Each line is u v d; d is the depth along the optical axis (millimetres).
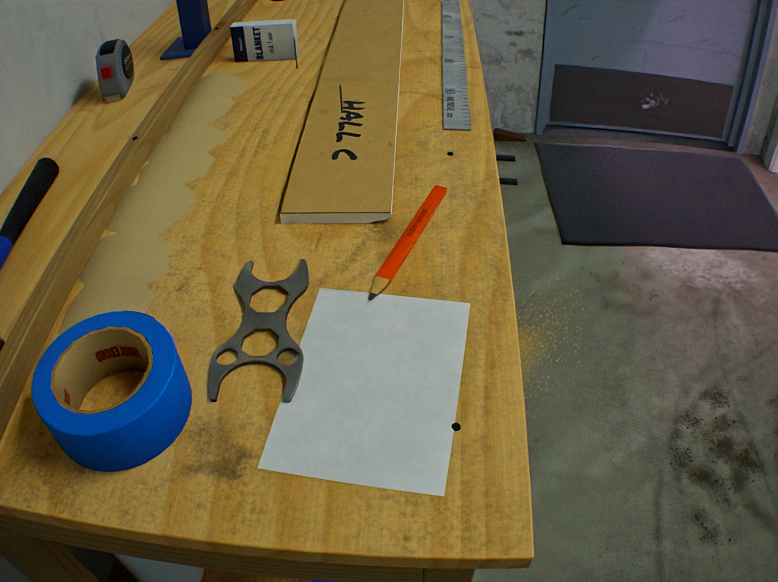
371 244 588
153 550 468
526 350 1620
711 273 1797
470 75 837
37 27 730
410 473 422
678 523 1247
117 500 410
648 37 2072
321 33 972
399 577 457
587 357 1594
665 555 1198
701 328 1642
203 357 501
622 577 1176
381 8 1015
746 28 1962
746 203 2043
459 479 417
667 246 1882
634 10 2005
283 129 747
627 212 2004
